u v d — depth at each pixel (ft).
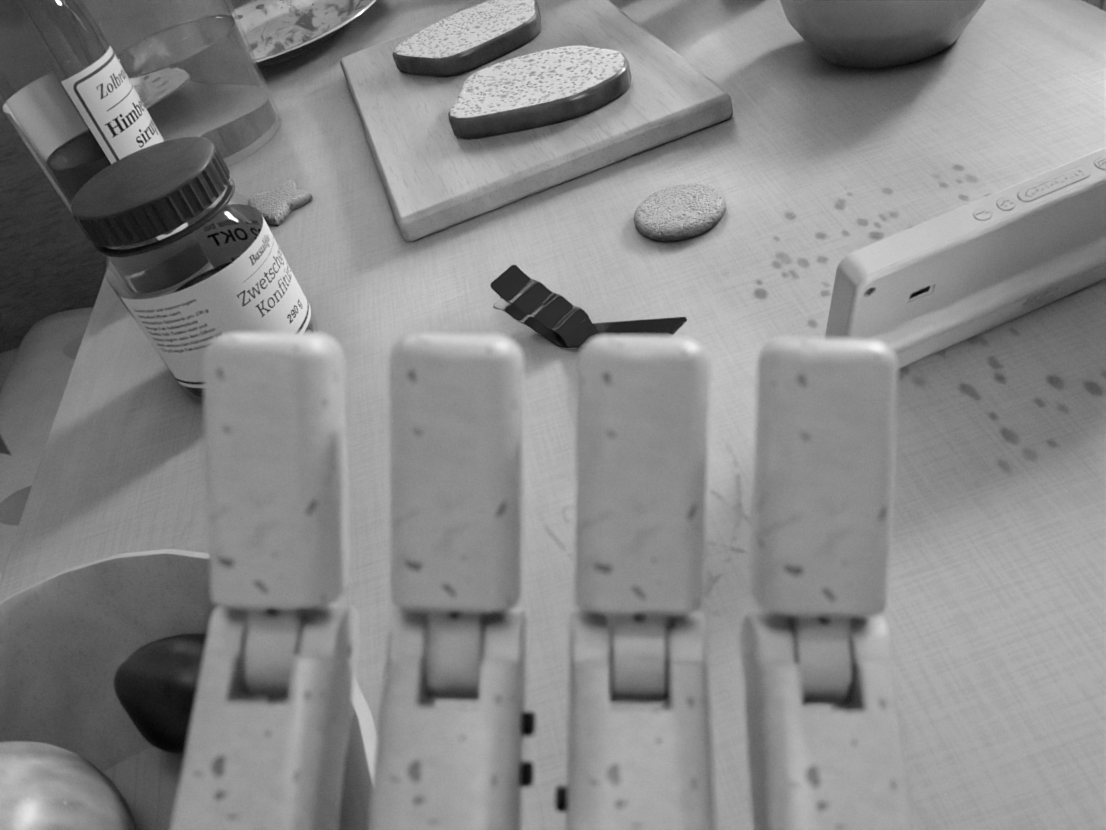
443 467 0.322
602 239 1.565
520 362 0.329
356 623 0.361
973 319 1.142
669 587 0.326
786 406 0.321
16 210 3.896
